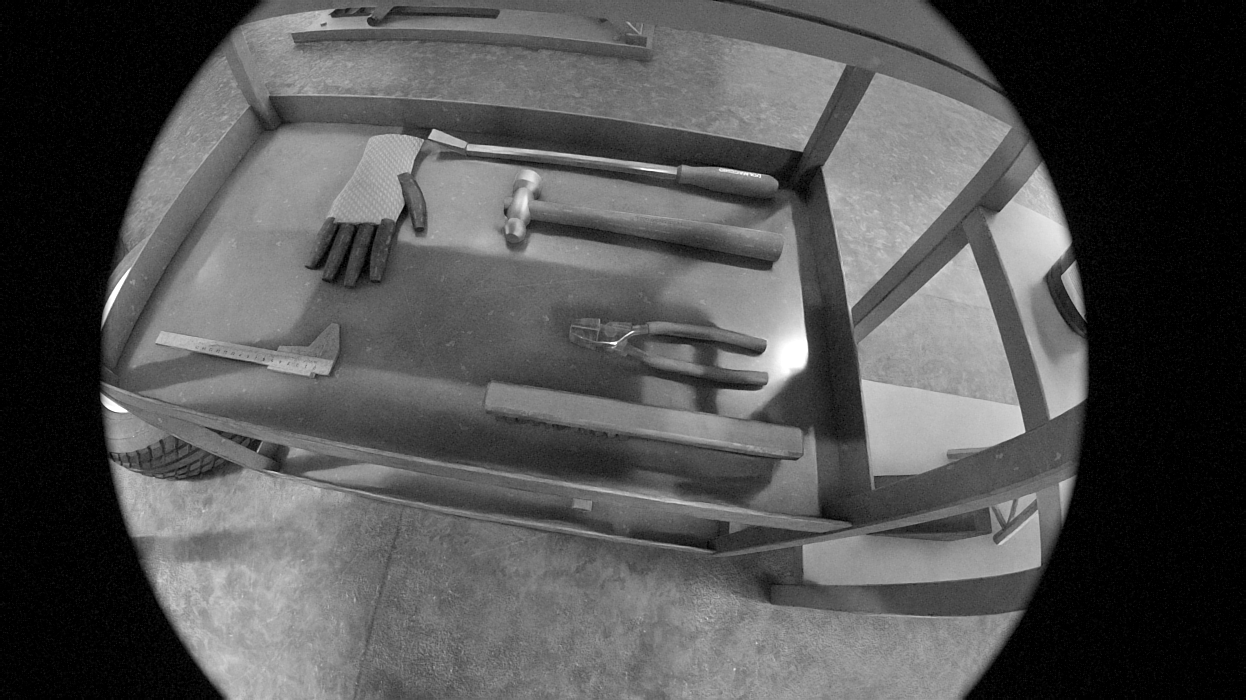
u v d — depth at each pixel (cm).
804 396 42.1
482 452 37.9
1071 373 31.6
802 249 50.7
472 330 43.3
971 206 40.9
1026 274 36.3
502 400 36.2
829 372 43.5
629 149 56.2
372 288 44.9
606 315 45.0
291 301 43.7
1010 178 36.1
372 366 41.0
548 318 44.4
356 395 39.6
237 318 42.5
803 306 47.0
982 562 67.4
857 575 66.3
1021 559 67.5
